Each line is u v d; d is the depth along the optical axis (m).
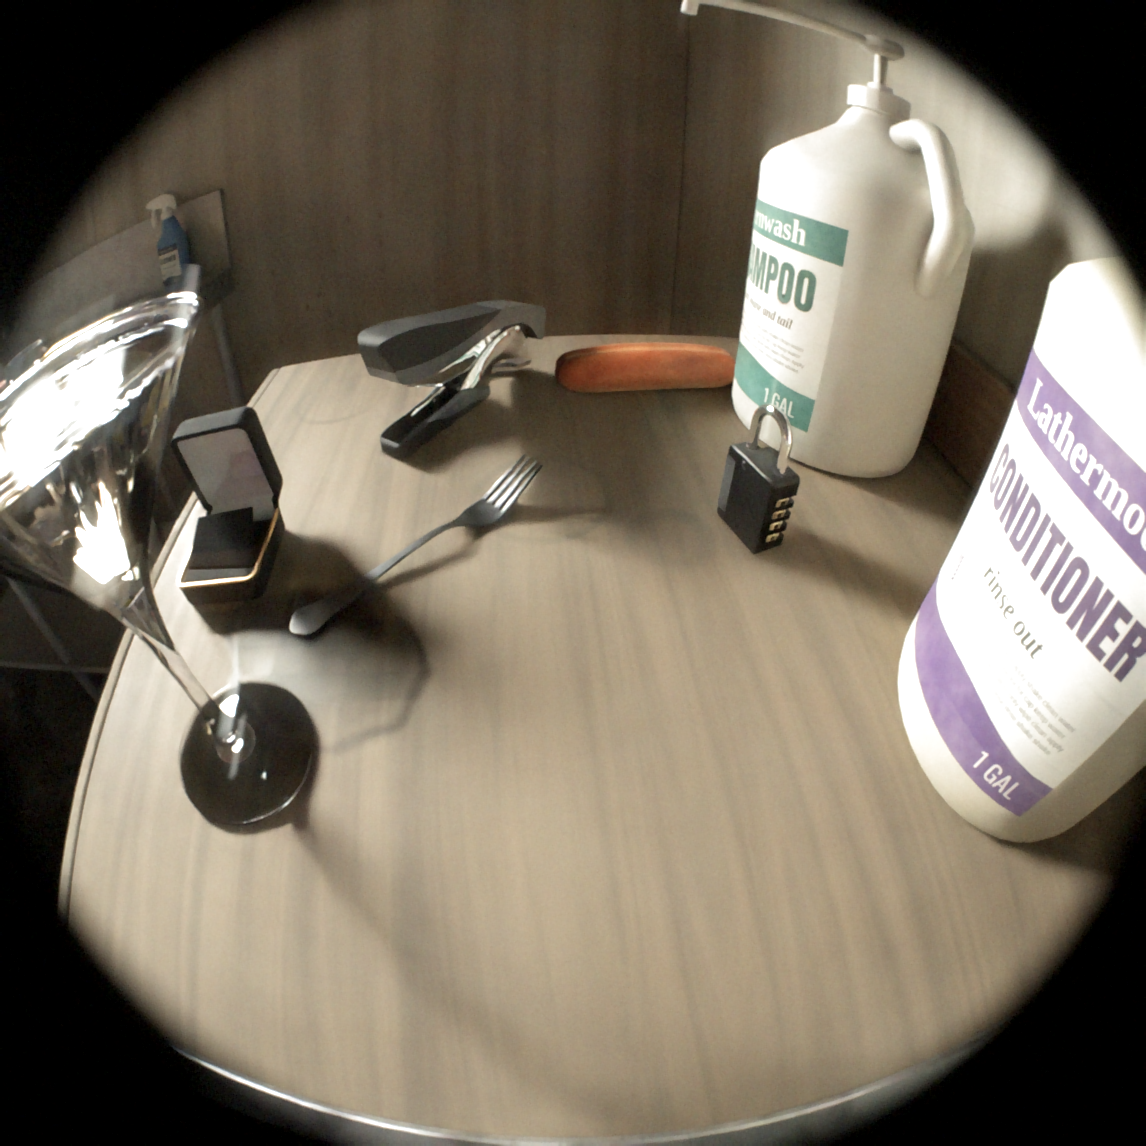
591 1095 0.122
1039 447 0.135
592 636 0.266
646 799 0.209
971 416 0.352
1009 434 0.161
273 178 0.853
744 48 0.564
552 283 1.148
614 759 0.221
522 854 0.191
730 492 0.310
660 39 0.748
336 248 1.008
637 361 0.413
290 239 0.966
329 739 0.221
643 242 1.098
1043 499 0.134
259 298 1.044
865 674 0.249
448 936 0.166
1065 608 0.127
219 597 0.266
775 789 0.210
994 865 0.169
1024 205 0.240
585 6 0.682
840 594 0.287
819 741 0.225
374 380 0.455
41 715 1.059
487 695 0.242
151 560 1.251
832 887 0.177
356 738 0.223
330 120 0.792
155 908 0.149
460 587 0.286
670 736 0.229
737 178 0.738
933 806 0.196
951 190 0.203
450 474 0.355
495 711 0.236
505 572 0.294
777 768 0.217
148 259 0.865
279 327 1.106
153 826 0.176
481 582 0.289
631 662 0.256
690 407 0.422
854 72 0.364
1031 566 0.141
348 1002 0.141
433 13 0.654
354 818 0.197
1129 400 0.089
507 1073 0.128
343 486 0.346
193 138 0.711
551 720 0.234
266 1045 0.119
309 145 0.821
